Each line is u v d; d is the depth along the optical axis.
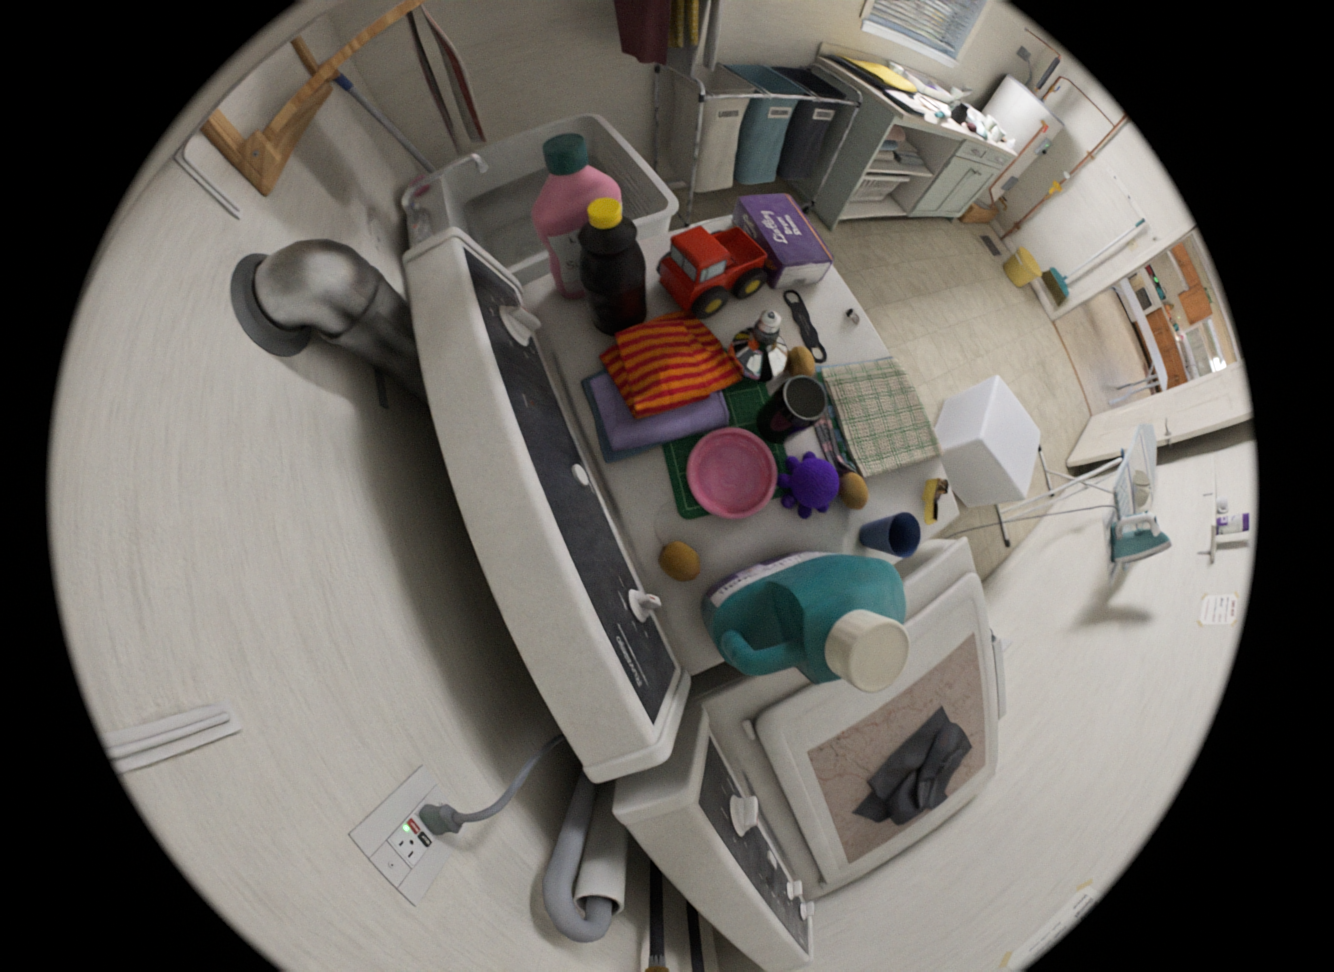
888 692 0.471
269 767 0.098
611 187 0.369
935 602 0.492
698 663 0.497
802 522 0.519
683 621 0.504
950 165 1.001
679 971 0.253
